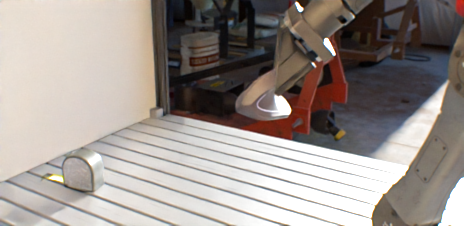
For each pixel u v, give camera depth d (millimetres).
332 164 1164
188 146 1268
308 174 1119
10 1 1031
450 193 615
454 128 547
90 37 1230
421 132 3675
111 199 1011
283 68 738
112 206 985
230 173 1122
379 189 1048
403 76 5167
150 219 939
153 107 1478
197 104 3276
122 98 1365
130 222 929
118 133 1355
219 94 3156
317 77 2725
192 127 1396
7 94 1062
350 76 5174
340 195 1028
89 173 1022
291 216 947
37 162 1159
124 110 1380
